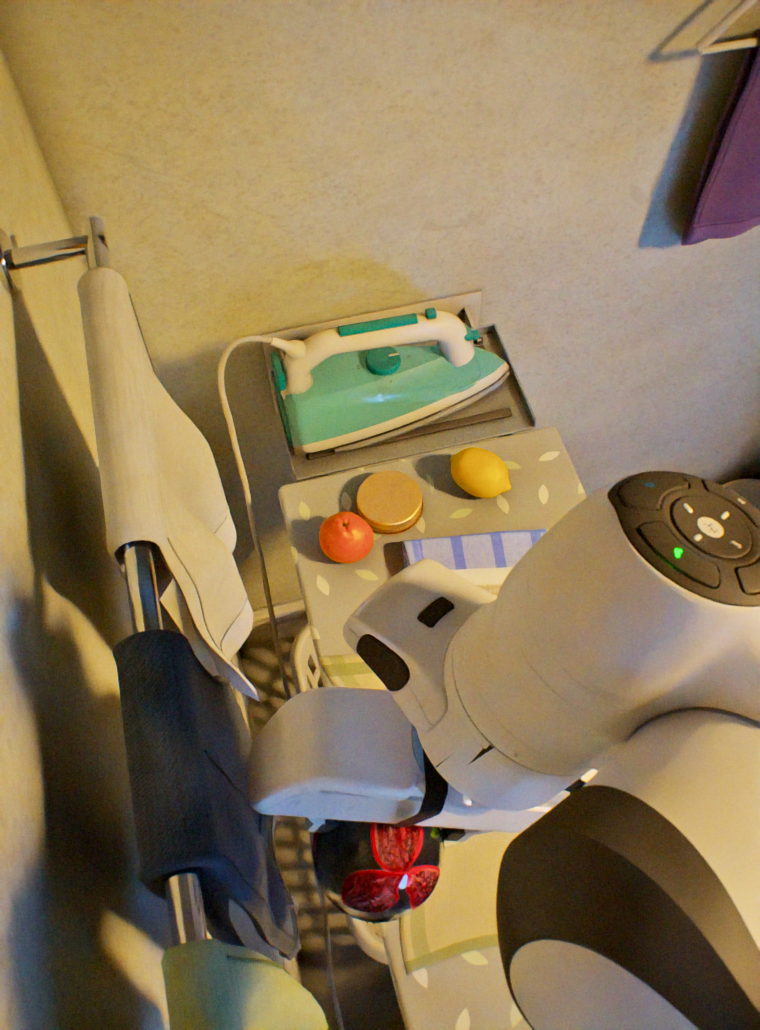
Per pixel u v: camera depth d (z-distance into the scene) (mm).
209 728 512
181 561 573
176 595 1227
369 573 1058
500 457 1138
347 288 1208
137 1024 558
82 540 715
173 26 874
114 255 1073
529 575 377
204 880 628
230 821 501
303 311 1222
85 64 883
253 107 963
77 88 900
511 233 1200
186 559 589
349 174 1062
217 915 586
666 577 327
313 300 1210
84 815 546
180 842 432
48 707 523
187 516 612
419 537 1081
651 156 1152
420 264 1205
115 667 731
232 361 1266
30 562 554
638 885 286
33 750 478
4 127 779
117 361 589
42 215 865
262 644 1973
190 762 456
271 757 481
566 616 355
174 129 962
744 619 327
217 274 1134
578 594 350
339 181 1066
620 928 283
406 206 1121
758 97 1042
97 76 896
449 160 1081
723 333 1495
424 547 1052
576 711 372
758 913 291
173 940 421
